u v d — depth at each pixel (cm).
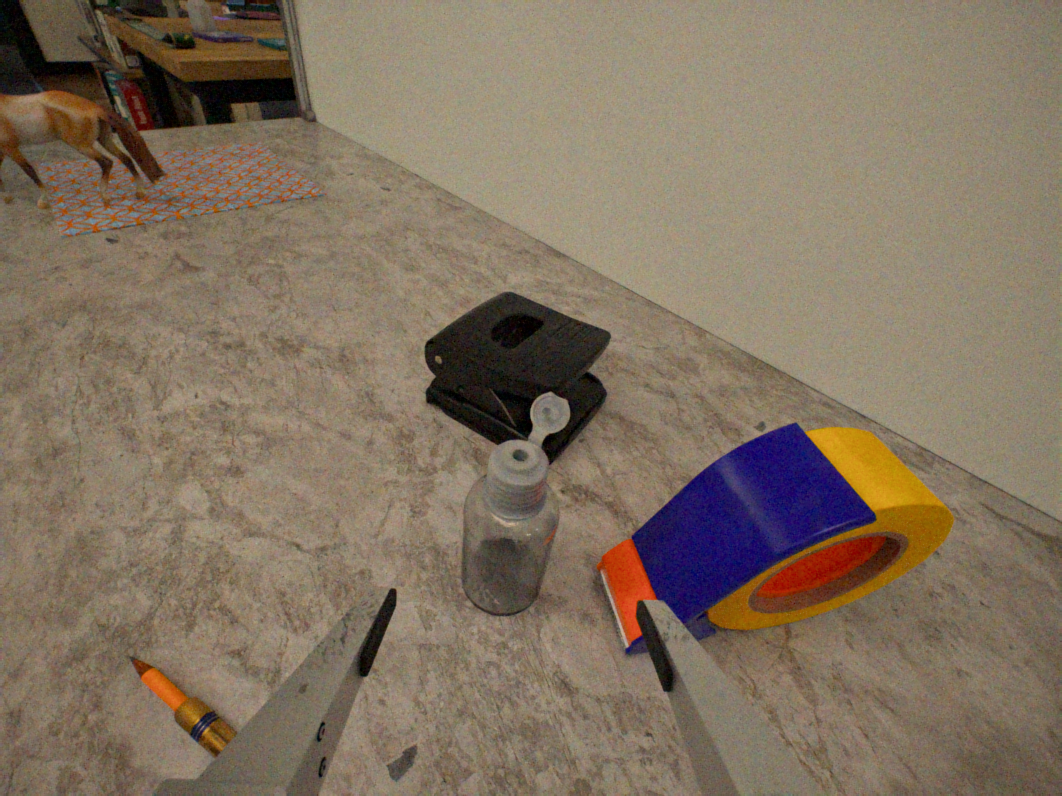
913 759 25.0
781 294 46.7
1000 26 30.4
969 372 38.4
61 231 57.9
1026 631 30.9
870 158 37.7
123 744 22.6
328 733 10.8
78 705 23.6
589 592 30.2
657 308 57.2
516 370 35.1
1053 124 30.4
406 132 81.3
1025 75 30.4
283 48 129.1
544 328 39.3
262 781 8.9
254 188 72.9
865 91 36.3
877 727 26.0
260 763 9.3
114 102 287.7
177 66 109.3
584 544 32.7
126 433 36.3
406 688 25.4
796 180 42.0
